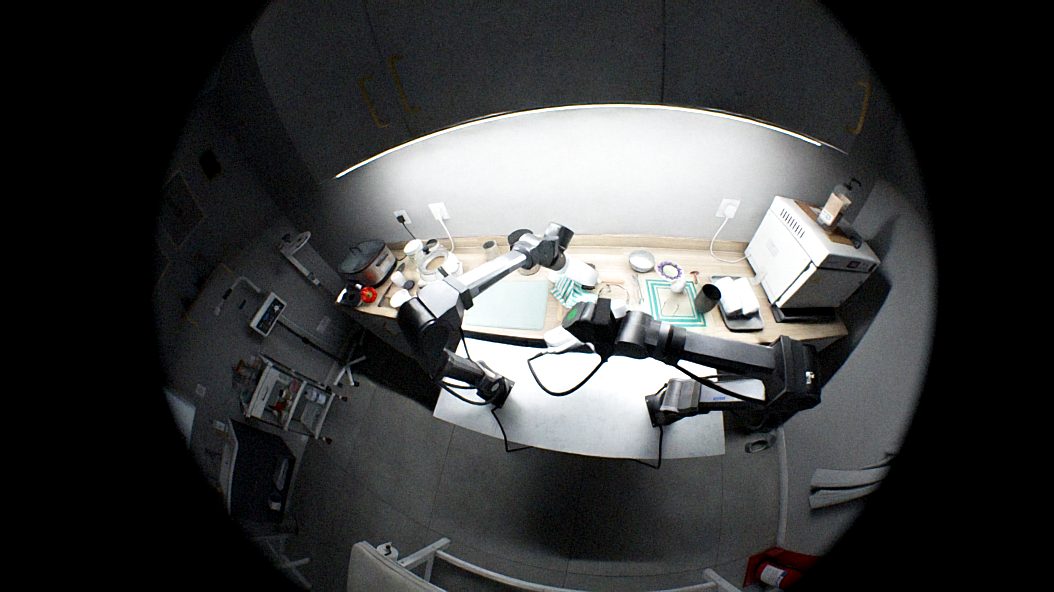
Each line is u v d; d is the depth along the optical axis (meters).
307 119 0.299
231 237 0.633
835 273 0.340
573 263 0.559
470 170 0.741
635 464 0.949
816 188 0.436
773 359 0.180
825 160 0.348
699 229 0.755
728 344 0.223
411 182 0.805
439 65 0.252
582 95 0.280
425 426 1.238
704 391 0.337
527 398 0.579
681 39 0.173
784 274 0.496
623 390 0.551
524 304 0.765
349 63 0.220
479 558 0.641
